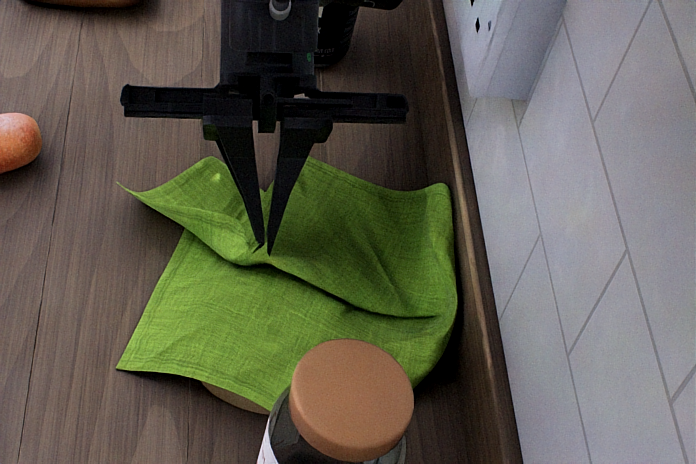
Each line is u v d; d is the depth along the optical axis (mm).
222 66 682
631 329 493
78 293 685
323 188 783
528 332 616
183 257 715
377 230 770
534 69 637
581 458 533
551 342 582
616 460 496
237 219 746
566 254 573
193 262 710
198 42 856
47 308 673
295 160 676
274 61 665
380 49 898
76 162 752
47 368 647
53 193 731
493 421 628
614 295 513
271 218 678
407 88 874
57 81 797
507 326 650
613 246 519
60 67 806
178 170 767
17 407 627
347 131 829
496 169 695
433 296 730
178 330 663
